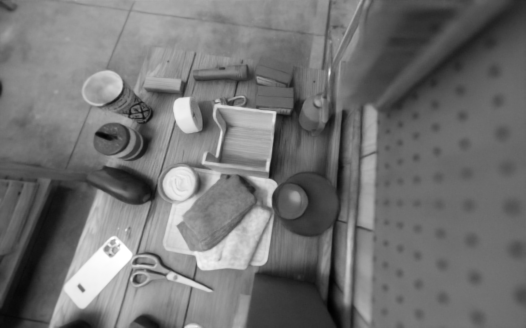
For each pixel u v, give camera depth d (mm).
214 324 423
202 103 545
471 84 153
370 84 214
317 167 504
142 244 460
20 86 1540
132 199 432
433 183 175
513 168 118
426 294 164
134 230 467
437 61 171
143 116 504
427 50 165
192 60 578
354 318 317
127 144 445
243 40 1648
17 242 1067
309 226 345
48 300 1197
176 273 441
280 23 1691
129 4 1734
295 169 503
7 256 1054
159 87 535
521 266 108
